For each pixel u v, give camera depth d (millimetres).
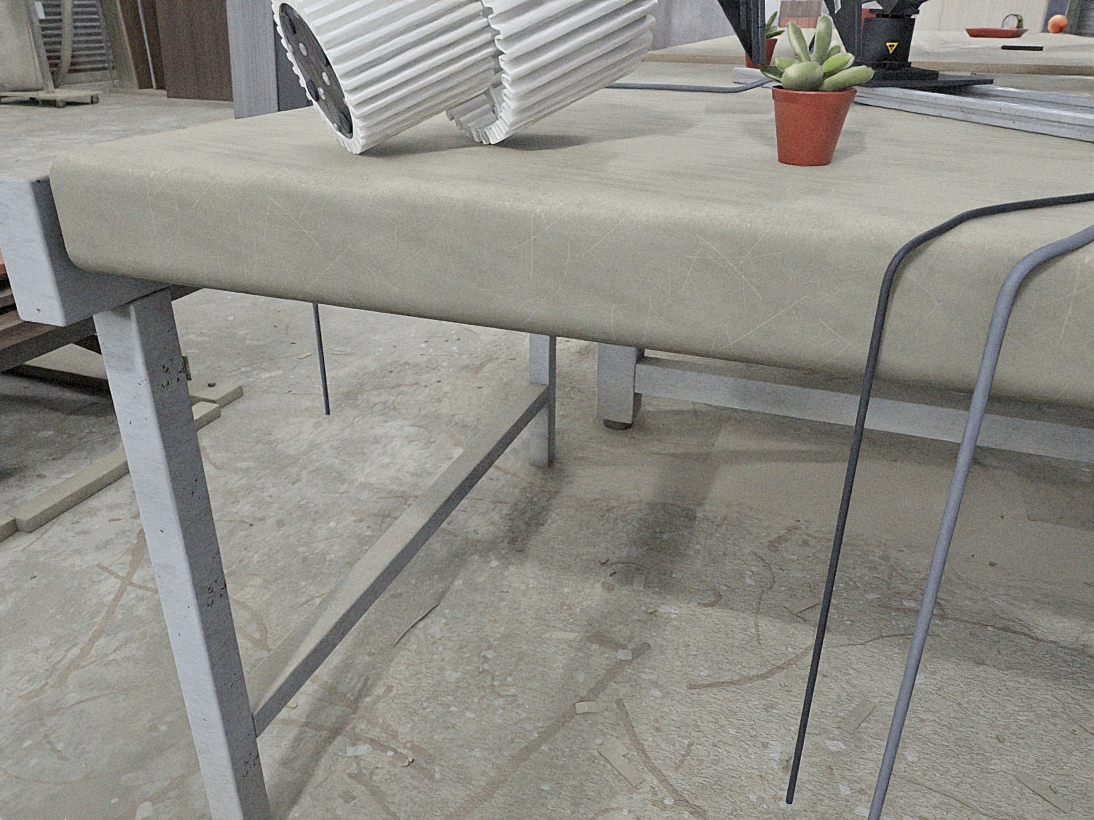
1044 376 457
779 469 2018
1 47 8356
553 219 519
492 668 1408
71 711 1315
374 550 1333
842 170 601
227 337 2770
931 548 1730
